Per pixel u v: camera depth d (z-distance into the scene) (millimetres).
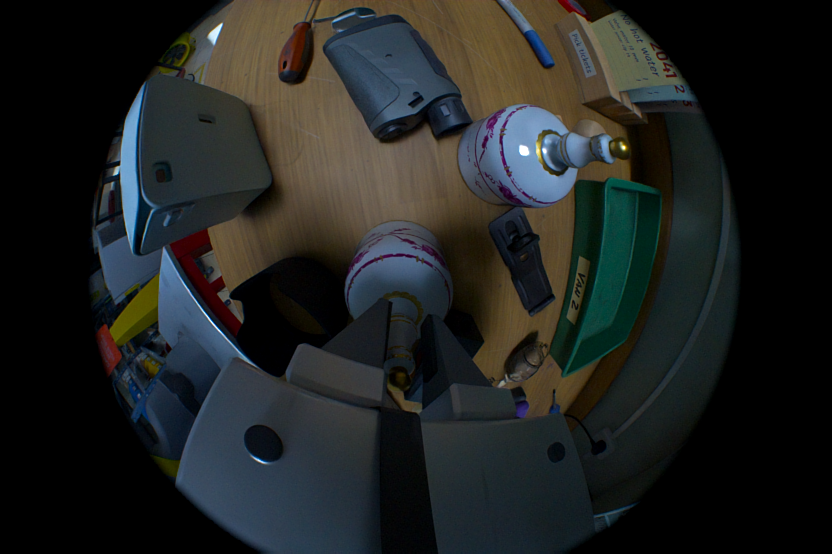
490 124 98
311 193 155
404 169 154
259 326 160
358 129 139
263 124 125
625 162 149
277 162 141
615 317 233
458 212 169
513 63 116
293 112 126
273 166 142
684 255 104
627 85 60
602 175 158
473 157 123
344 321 164
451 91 102
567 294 202
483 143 105
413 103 107
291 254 172
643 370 171
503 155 96
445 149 150
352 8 75
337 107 130
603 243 133
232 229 157
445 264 129
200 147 62
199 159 62
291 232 165
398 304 110
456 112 110
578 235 172
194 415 143
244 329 139
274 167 142
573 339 188
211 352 248
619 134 135
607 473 128
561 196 103
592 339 235
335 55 85
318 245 171
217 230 155
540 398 302
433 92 101
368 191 158
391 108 104
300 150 140
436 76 96
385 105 102
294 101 121
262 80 104
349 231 169
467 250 182
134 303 323
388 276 110
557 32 83
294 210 158
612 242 185
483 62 117
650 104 58
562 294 209
